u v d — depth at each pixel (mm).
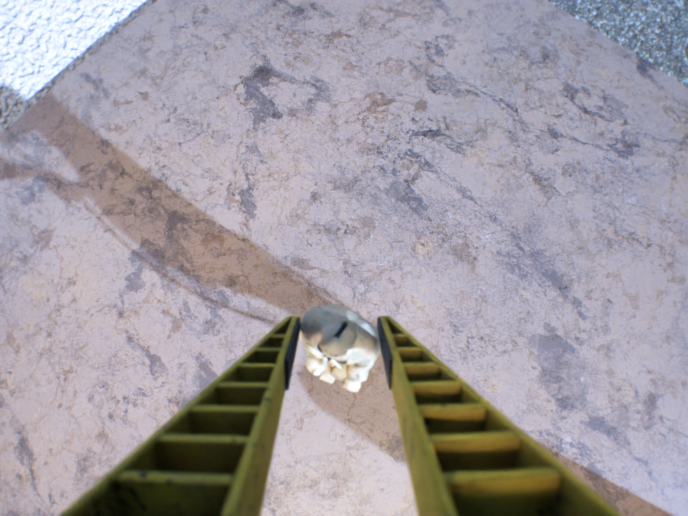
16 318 552
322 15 679
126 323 541
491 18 660
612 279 524
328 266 549
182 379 516
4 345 541
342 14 677
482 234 551
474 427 98
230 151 609
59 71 911
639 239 537
